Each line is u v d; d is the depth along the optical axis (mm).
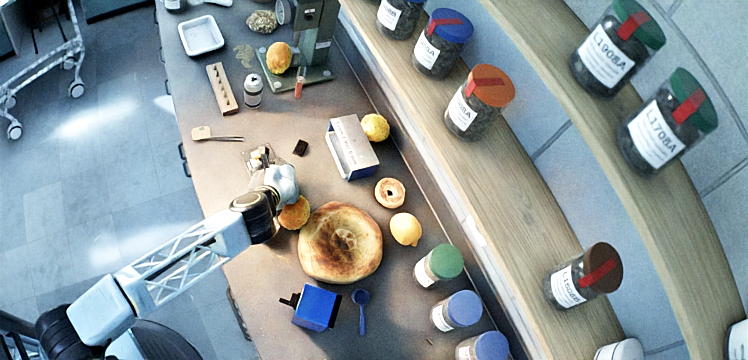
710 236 445
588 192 706
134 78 2151
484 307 1081
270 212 787
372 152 1147
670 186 461
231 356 1614
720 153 433
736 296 408
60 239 1586
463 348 954
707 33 398
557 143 746
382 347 961
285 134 1185
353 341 951
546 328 638
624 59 424
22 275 1410
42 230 1565
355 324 974
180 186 1932
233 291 933
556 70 494
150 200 1848
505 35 778
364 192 1161
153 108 2094
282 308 947
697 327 358
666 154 396
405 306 1029
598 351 632
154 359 1255
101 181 1805
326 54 1289
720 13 364
